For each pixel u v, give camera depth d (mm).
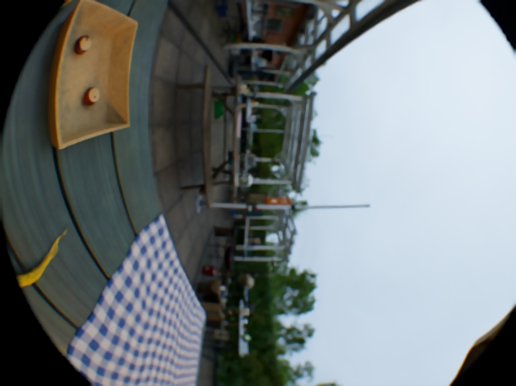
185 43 1405
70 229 109
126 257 247
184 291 524
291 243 5553
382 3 705
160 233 417
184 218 2116
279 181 4687
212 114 3266
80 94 106
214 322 2044
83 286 100
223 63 3434
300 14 3655
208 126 1784
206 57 2238
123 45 139
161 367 173
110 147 216
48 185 71
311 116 3955
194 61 1832
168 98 1428
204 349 1832
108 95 172
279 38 5697
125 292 207
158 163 1425
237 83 1829
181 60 1465
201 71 2189
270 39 5841
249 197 5677
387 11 757
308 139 4169
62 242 85
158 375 135
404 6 534
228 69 4116
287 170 5798
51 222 70
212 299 2489
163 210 1539
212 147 3547
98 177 188
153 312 282
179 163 1938
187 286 558
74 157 125
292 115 6156
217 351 2502
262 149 19407
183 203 2098
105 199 207
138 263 287
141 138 321
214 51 2556
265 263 5840
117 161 242
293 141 5747
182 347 346
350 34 1582
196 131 2457
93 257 153
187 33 1348
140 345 162
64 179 105
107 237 200
